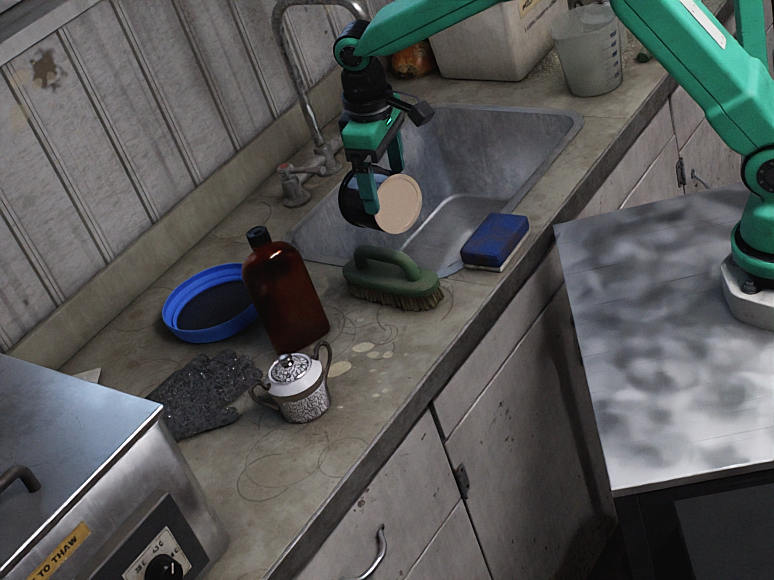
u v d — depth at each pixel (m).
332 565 1.469
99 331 1.865
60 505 1.148
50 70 1.732
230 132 2.061
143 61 1.871
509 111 2.073
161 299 1.894
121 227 1.895
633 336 1.475
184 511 1.300
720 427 1.304
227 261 1.933
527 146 2.099
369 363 1.591
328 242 2.007
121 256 1.880
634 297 1.539
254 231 1.558
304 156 2.169
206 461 1.521
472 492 1.739
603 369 1.440
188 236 1.994
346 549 1.489
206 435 1.566
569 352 1.936
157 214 1.950
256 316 1.759
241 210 2.067
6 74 1.667
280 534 1.371
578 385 1.987
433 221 2.227
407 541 1.609
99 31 1.795
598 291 1.572
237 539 1.385
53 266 1.796
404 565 1.613
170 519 1.253
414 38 1.336
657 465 1.285
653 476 1.274
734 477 1.264
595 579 2.264
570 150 1.903
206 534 1.337
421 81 2.290
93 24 1.783
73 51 1.756
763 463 1.248
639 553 1.345
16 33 1.665
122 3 1.822
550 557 2.007
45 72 1.726
